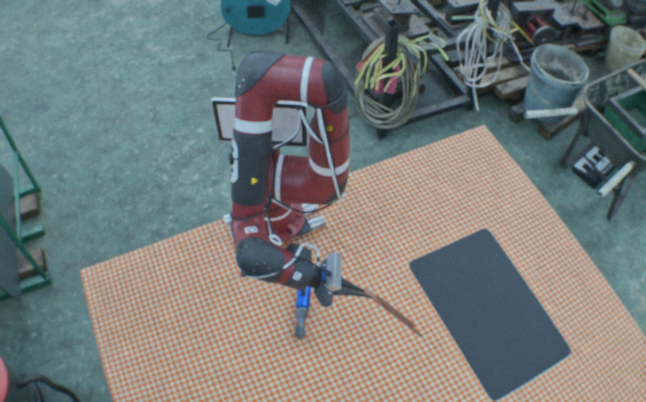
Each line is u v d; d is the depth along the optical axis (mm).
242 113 1204
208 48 3657
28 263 2492
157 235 2699
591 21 3506
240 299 1686
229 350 1576
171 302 1671
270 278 1224
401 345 1594
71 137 3133
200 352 1568
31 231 2630
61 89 3425
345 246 1814
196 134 3139
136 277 1723
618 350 1550
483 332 1613
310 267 1271
